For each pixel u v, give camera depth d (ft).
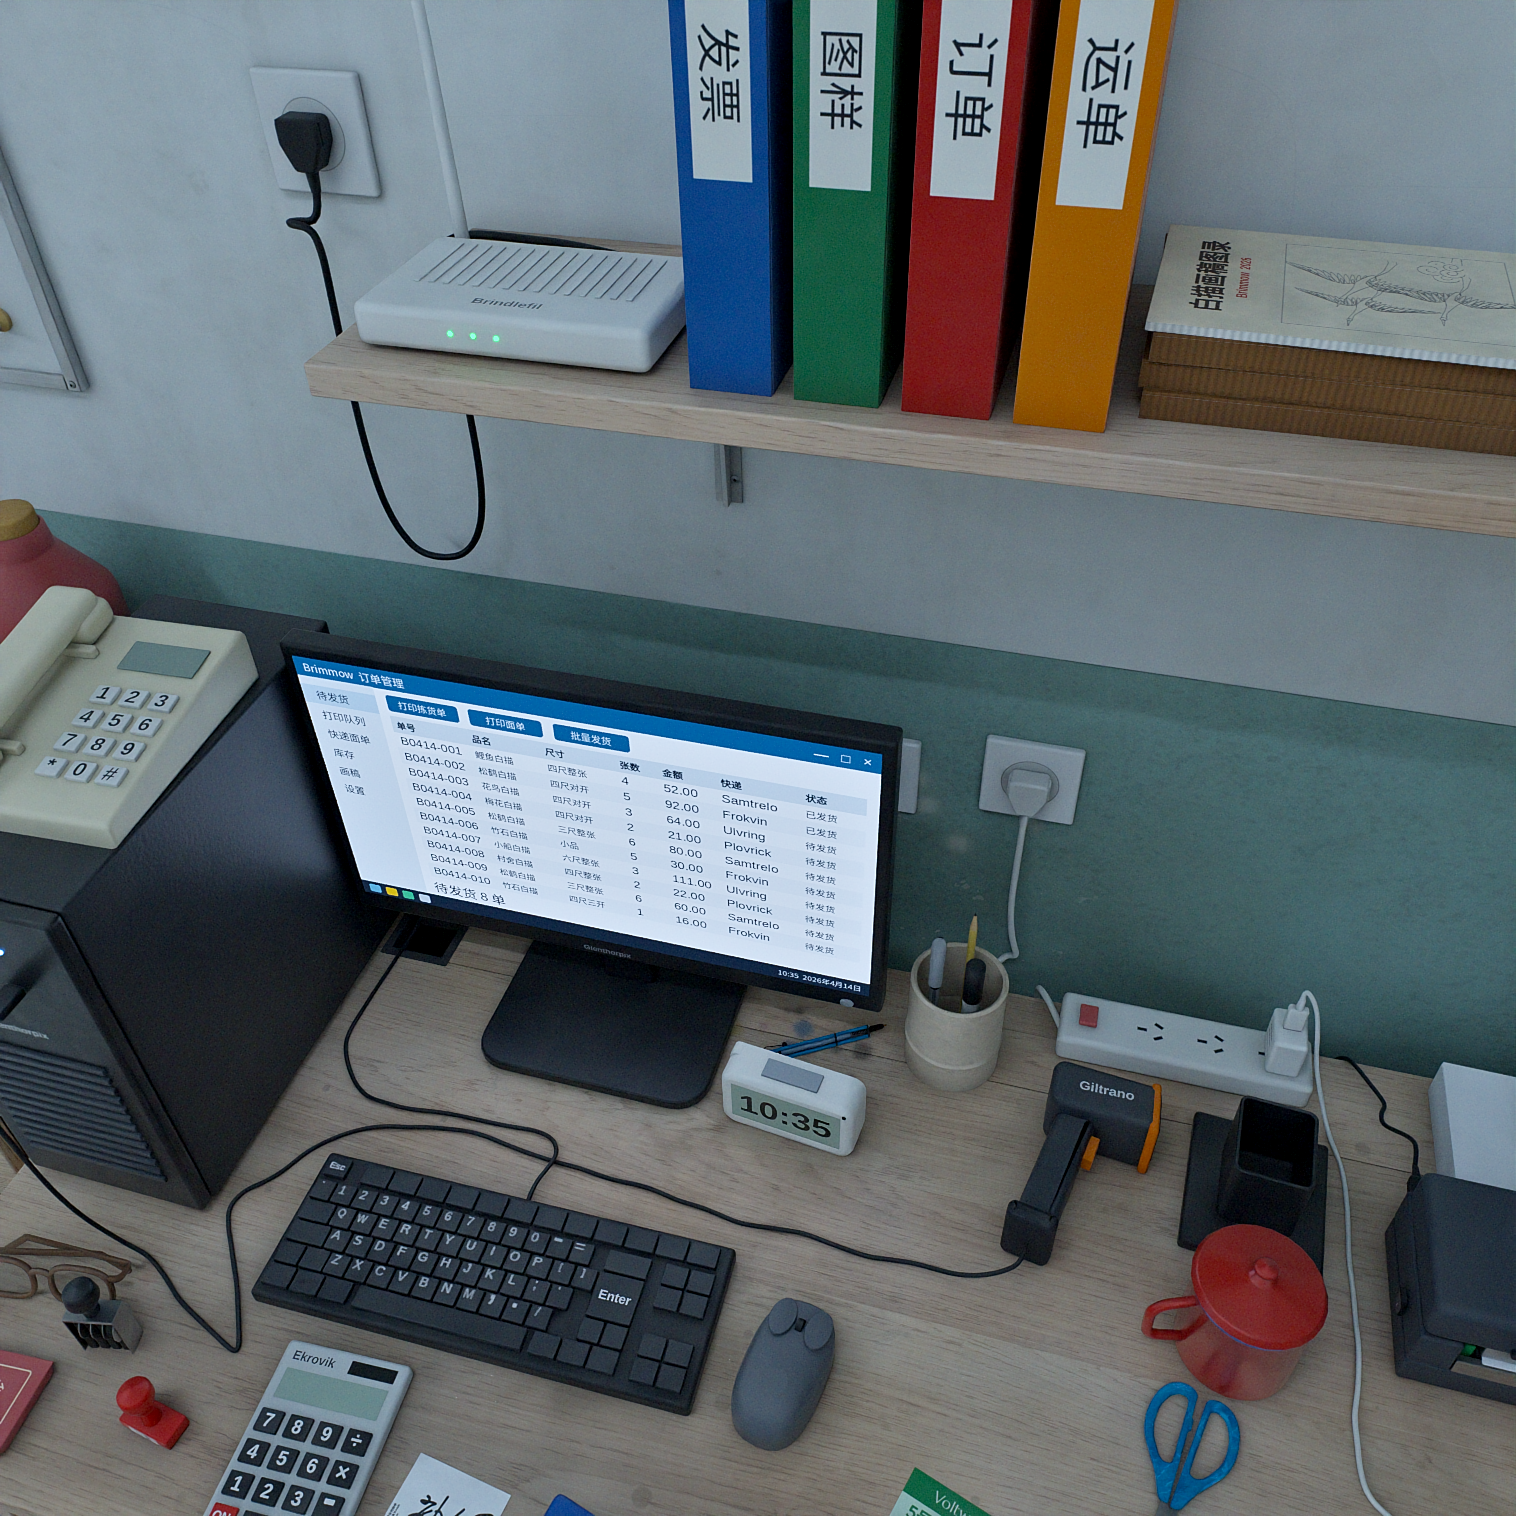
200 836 3.297
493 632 4.035
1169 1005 4.262
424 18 2.642
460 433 3.603
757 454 3.390
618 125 2.952
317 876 3.861
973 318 2.280
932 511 3.356
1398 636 3.222
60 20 3.158
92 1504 3.067
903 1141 3.747
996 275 2.222
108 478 4.074
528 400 2.546
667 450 3.457
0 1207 3.648
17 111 3.347
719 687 3.925
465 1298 3.352
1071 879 4.028
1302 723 3.448
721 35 2.100
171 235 3.455
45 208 3.509
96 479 4.091
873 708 3.814
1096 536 3.274
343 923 4.052
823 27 2.052
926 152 2.128
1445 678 3.259
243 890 3.514
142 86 3.209
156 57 3.151
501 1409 3.211
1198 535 3.197
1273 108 2.580
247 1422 3.199
